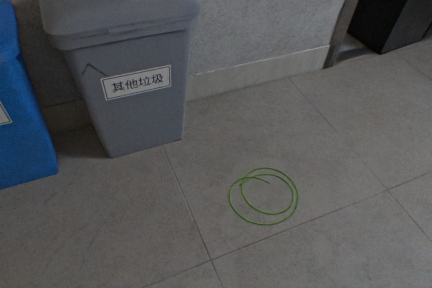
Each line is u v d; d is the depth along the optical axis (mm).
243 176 1032
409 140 1172
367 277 845
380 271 857
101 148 1075
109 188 978
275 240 899
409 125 1223
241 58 1196
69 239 870
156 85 876
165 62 829
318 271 850
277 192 1000
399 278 847
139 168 1031
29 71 915
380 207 984
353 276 845
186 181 1008
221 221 927
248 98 1274
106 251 855
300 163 1078
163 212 936
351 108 1266
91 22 669
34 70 919
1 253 835
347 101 1292
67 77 977
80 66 743
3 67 671
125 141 1004
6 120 773
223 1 998
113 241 873
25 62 891
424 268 868
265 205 968
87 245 862
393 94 1337
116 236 883
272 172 1048
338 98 1301
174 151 1083
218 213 943
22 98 749
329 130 1183
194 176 1022
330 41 1316
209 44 1094
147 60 803
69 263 829
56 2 710
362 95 1321
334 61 1416
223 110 1223
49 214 913
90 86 796
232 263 852
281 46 1232
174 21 729
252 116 1210
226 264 849
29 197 944
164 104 945
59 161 1032
